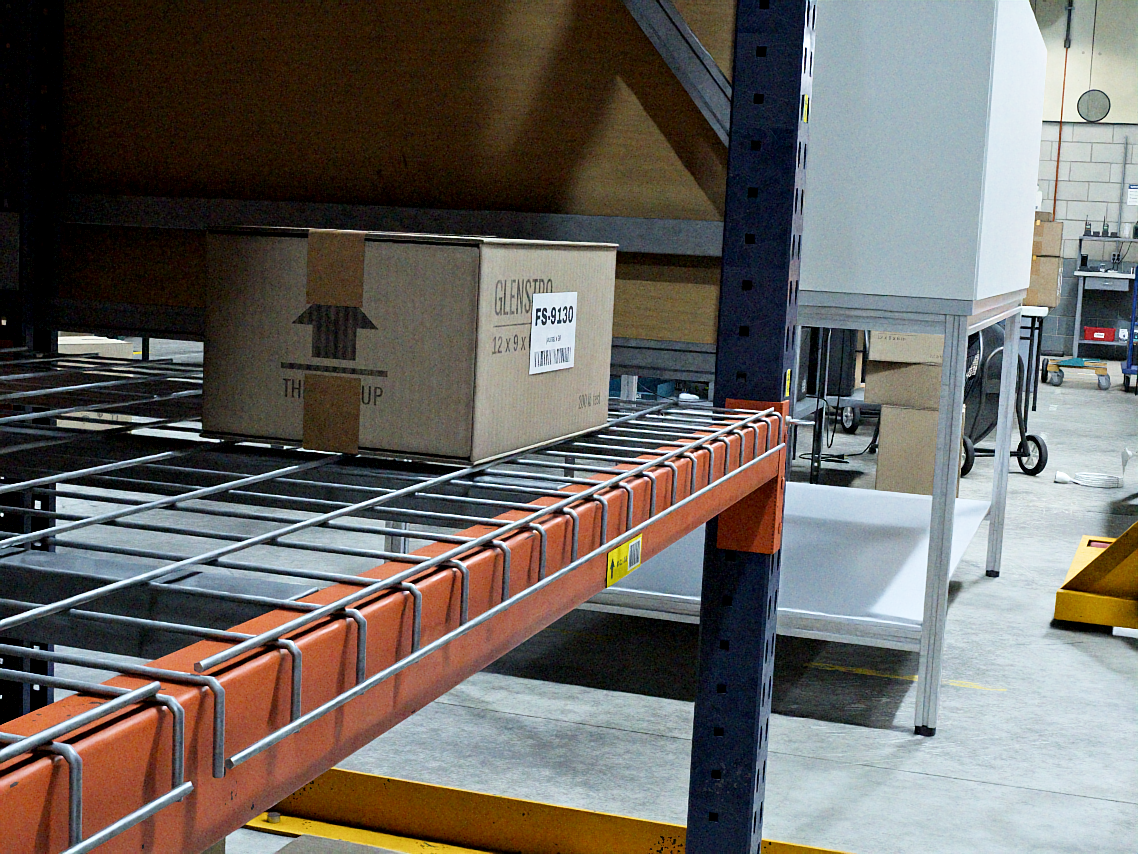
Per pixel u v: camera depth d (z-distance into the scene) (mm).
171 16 2097
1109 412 10814
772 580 1821
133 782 588
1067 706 3636
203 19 2082
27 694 2142
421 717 3320
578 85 1933
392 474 1171
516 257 1235
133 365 1885
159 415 1452
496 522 1007
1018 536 5827
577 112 1936
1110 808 2966
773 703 3551
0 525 2113
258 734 677
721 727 1828
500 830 2597
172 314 2036
